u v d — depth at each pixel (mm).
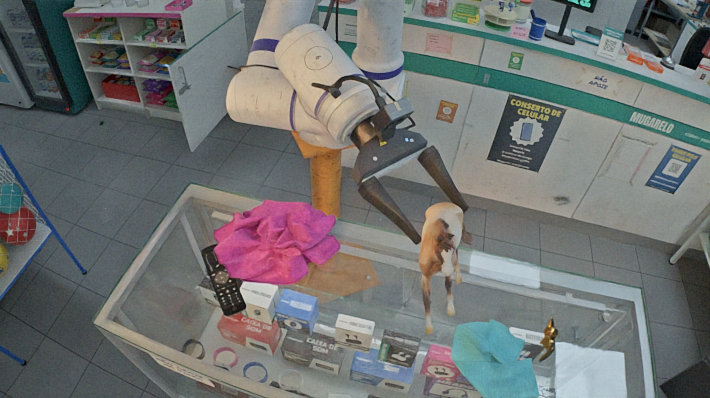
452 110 1979
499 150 2065
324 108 577
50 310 1728
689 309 1918
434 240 419
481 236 2250
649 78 1521
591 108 1741
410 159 590
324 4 1749
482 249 2186
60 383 1480
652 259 2174
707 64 1418
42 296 1776
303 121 714
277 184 2455
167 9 2173
